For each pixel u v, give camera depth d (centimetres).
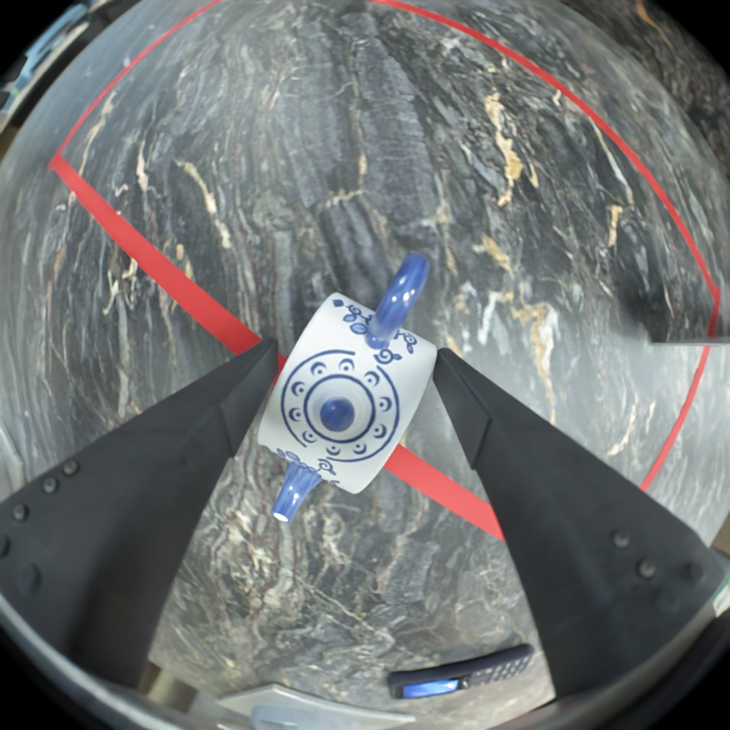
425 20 9.6
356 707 14.2
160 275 11.3
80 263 11.2
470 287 11.3
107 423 11.9
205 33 9.5
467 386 7.1
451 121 10.6
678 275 11.0
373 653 13.2
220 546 12.4
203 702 32.4
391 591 12.6
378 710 14.5
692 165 9.8
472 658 13.4
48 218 10.8
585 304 11.3
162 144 10.6
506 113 10.4
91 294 11.4
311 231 11.2
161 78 10.0
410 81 10.4
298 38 9.9
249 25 9.6
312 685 13.9
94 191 10.8
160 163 10.8
